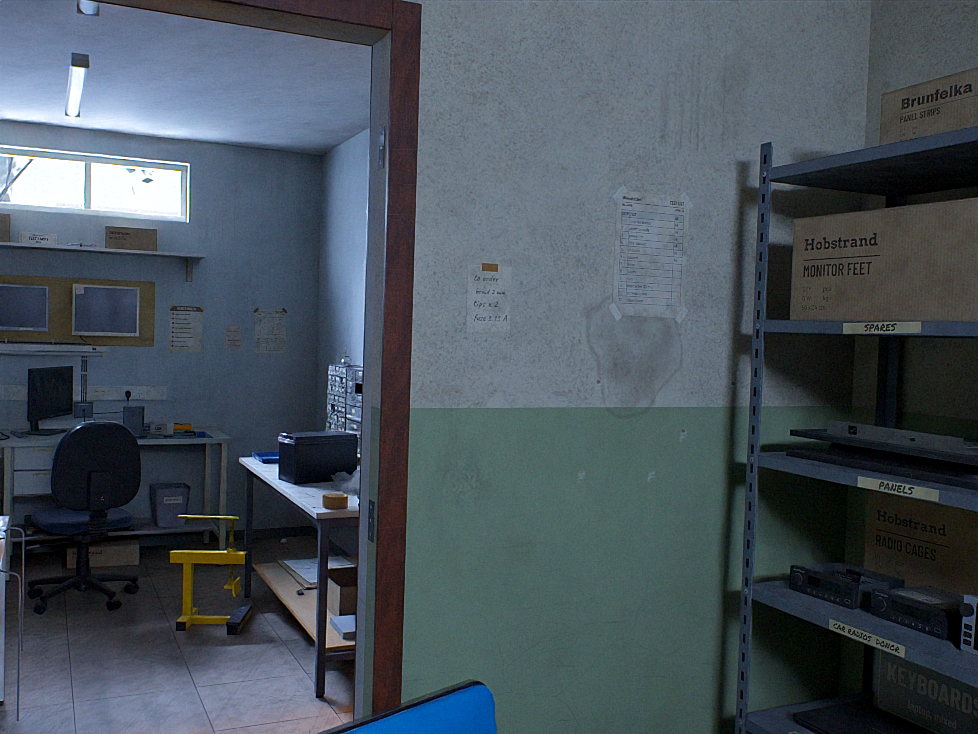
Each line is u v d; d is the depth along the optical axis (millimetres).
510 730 2233
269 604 5037
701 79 2370
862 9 2580
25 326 5758
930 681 2241
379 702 2079
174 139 6211
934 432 2391
